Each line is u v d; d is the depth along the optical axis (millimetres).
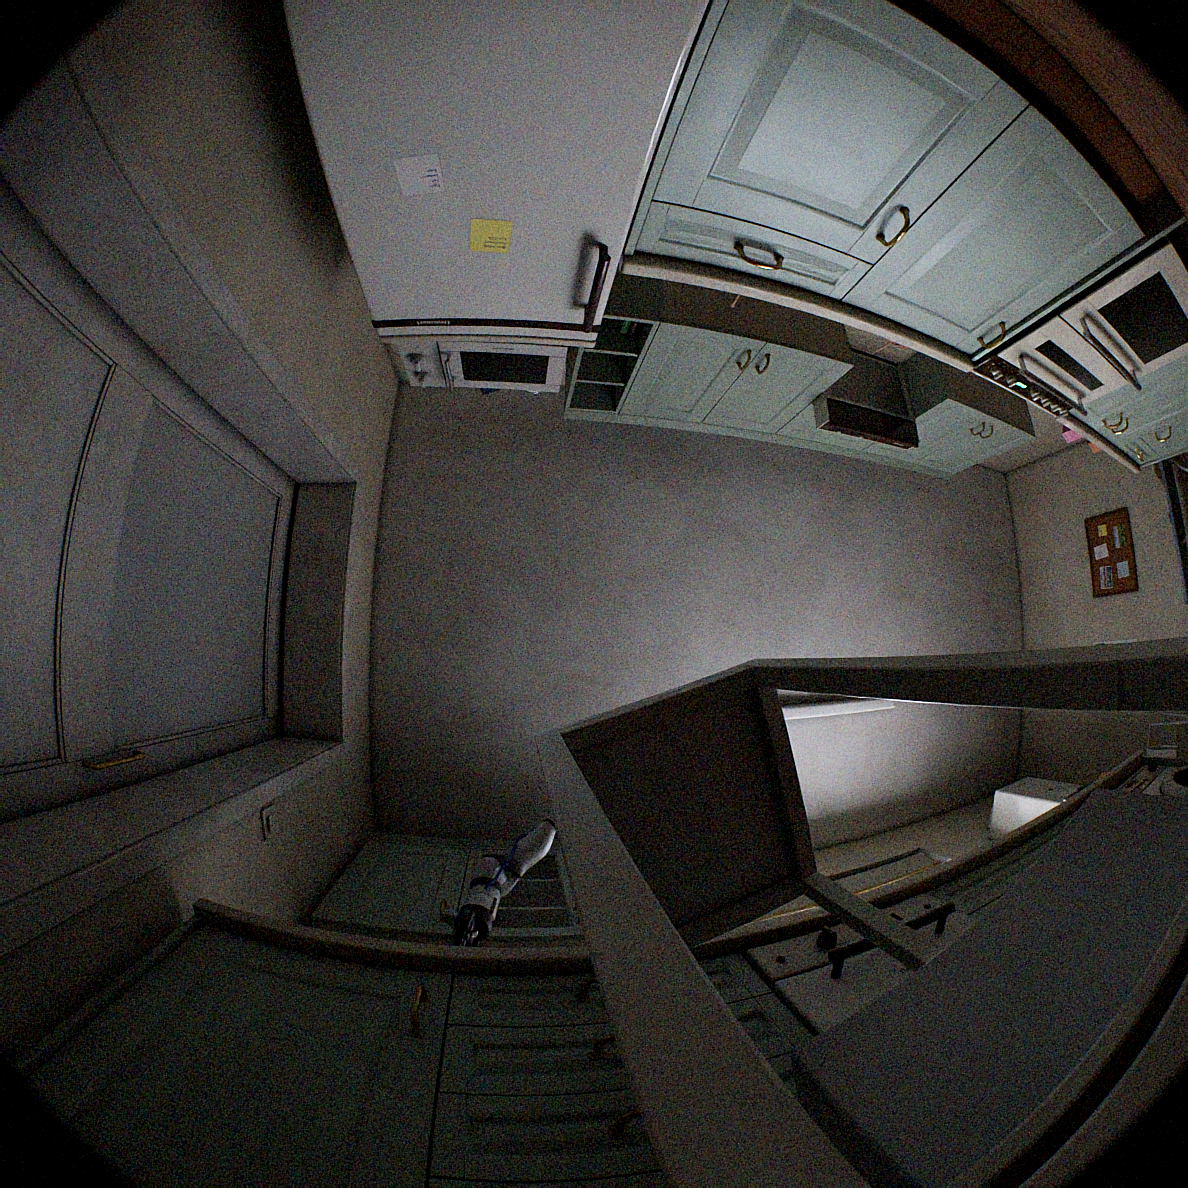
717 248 827
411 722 2147
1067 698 189
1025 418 1803
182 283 571
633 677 2339
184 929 491
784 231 747
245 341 834
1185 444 909
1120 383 787
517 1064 421
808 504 2617
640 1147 274
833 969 564
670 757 616
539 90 433
